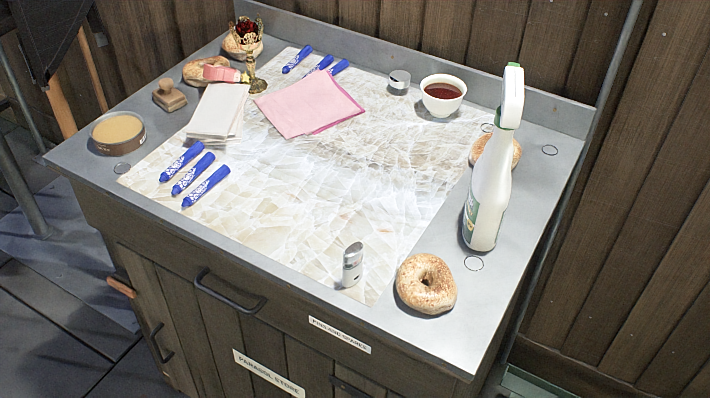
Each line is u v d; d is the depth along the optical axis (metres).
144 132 1.064
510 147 0.807
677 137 1.059
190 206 0.958
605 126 1.128
